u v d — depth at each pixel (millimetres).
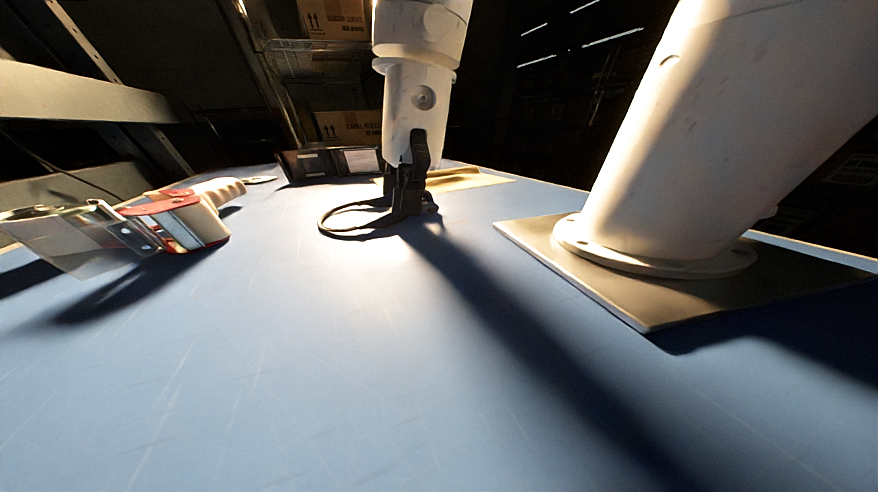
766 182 119
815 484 74
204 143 3131
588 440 87
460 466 83
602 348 121
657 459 81
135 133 620
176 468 86
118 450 92
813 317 131
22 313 171
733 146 113
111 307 172
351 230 257
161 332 147
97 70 535
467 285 173
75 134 1043
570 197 341
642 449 84
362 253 224
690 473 78
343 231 258
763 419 90
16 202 367
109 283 201
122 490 82
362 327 142
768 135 106
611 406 97
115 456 91
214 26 2520
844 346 115
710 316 129
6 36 445
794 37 89
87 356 134
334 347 130
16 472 88
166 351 134
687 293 143
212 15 2469
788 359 110
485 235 245
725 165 118
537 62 9814
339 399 105
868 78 89
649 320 126
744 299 136
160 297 179
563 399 100
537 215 286
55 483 84
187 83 2732
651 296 142
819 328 125
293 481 81
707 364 110
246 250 243
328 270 201
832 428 87
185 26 2463
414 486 79
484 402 101
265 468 85
